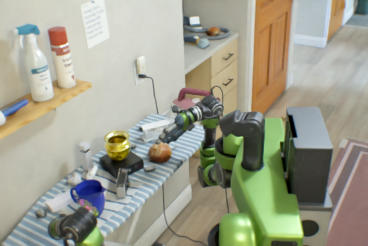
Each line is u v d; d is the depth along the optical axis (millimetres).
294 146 1096
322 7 5216
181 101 2251
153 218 2629
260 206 1097
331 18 5552
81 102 1854
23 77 1563
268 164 1251
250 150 1213
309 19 5362
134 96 2179
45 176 1767
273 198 1121
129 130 2122
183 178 2861
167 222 2771
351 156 3361
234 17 3240
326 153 1088
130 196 1683
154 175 1796
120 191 1657
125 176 1680
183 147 1970
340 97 4238
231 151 1428
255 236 1054
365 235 2638
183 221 2822
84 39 1787
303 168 1115
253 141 1195
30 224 1571
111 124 2068
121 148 1763
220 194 3042
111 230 1540
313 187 1141
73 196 1608
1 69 1477
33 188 1725
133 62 2109
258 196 1131
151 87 2294
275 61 3985
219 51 3058
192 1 3371
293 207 1088
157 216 2667
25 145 1641
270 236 1012
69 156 1864
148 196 1694
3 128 1379
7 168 1592
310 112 1239
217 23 3338
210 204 2955
